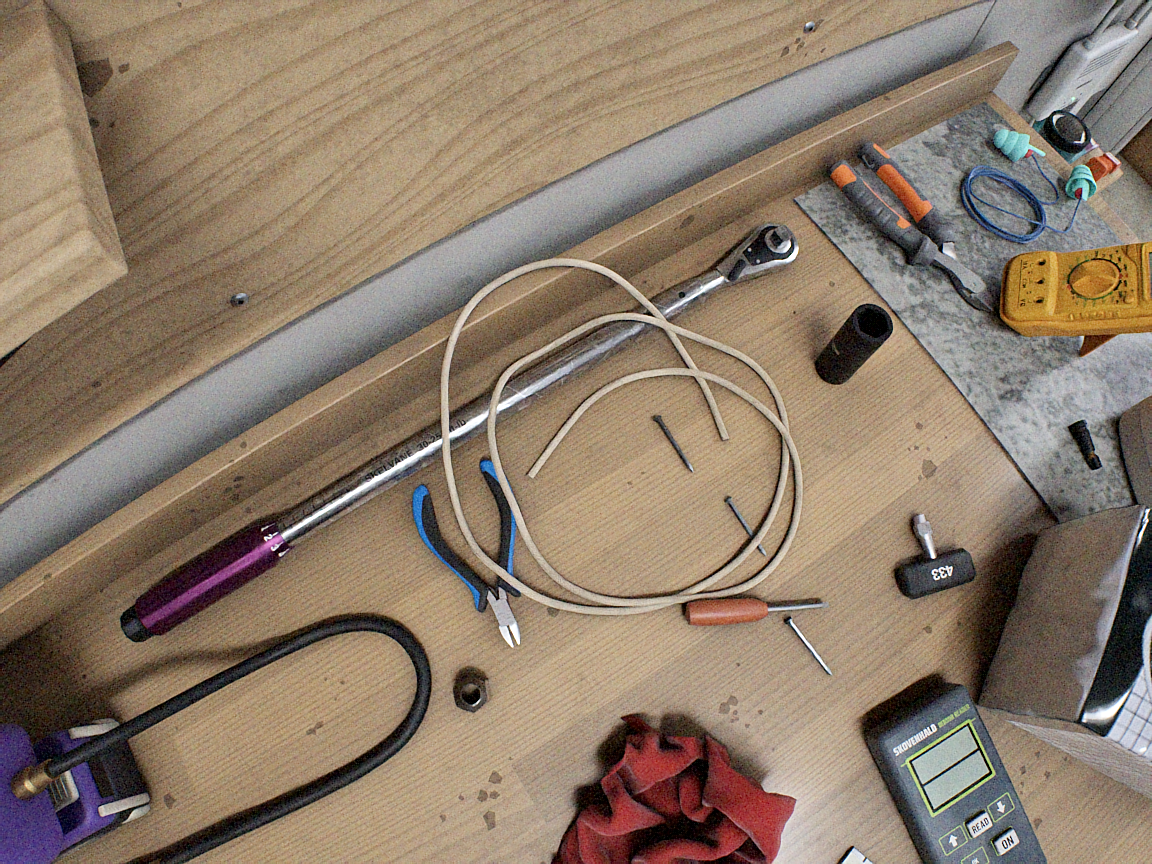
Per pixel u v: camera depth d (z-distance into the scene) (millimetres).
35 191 119
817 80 473
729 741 400
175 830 380
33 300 116
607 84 328
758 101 457
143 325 283
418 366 443
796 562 439
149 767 394
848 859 368
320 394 421
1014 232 528
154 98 198
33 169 122
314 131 253
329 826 384
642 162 447
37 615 406
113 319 268
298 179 269
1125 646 300
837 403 478
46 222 116
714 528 448
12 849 265
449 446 445
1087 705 296
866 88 526
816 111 516
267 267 303
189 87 203
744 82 391
